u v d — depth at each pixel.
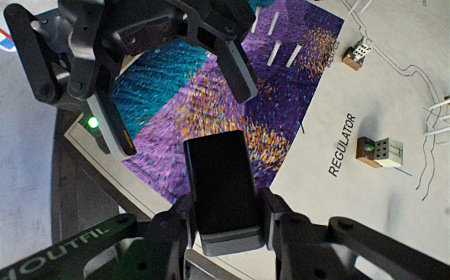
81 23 0.057
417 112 0.191
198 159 0.079
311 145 0.170
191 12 0.072
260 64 0.199
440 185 0.159
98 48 0.064
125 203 0.148
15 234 0.158
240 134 0.081
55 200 0.183
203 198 0.076
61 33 0.067
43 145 0.196
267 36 0.217
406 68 0.218
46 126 0.205
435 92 0.206
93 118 0.069
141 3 0.068
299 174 0.161
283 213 0.058
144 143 0.165
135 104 0.178
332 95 0.192
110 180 0.154
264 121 0.175
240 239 0.071
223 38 0.082
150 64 0.196
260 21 0.228
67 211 0.199
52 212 0.174
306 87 0.192
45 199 0.174
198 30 0.085
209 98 0.182
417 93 0.202
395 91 0.201
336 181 0.159
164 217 0.056
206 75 0.191
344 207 0.151
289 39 0.218
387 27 0.250
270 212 0.064
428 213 0.148
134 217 0.056
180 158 0.162
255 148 0.167
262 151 0.166
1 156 0.188
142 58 0.199
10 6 0.051
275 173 0.160
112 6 0.065
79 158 0.159
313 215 0.149
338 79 0.200
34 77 0.057
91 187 0.897
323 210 0.150
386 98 0.196
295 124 0.176
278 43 0.161
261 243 0.070
